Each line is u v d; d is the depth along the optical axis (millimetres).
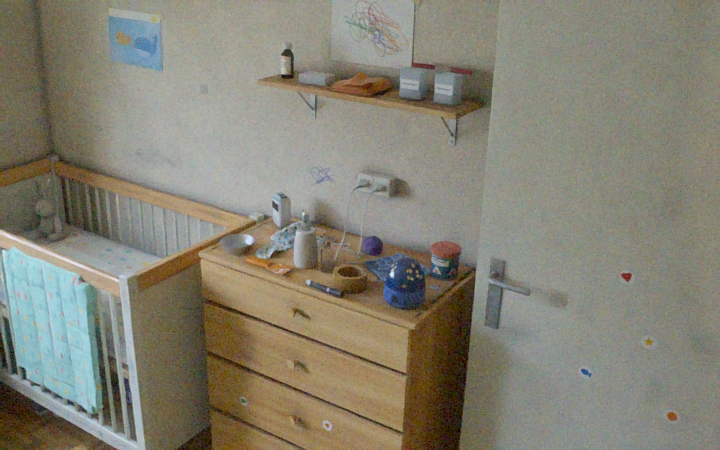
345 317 2183
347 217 2640
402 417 2179
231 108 2784
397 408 2179
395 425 2203
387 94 2281
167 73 2913
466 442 2276
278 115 2672
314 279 2301
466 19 2180
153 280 2424
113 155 3242
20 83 3258
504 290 2043
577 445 2051
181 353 2630
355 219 2623
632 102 1700
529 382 2082
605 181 1792
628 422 1941
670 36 1611
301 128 2633
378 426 2252
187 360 2665
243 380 2519
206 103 2846
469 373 2193
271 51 2604
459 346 2420
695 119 1631
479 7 2148
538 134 1856
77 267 2466
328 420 2352
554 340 1998
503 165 1936
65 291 2519
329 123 2561
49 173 3435
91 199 3424
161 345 2535
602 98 1738
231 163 2868
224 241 2495
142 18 2896
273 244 2522
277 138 2706
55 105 3366
